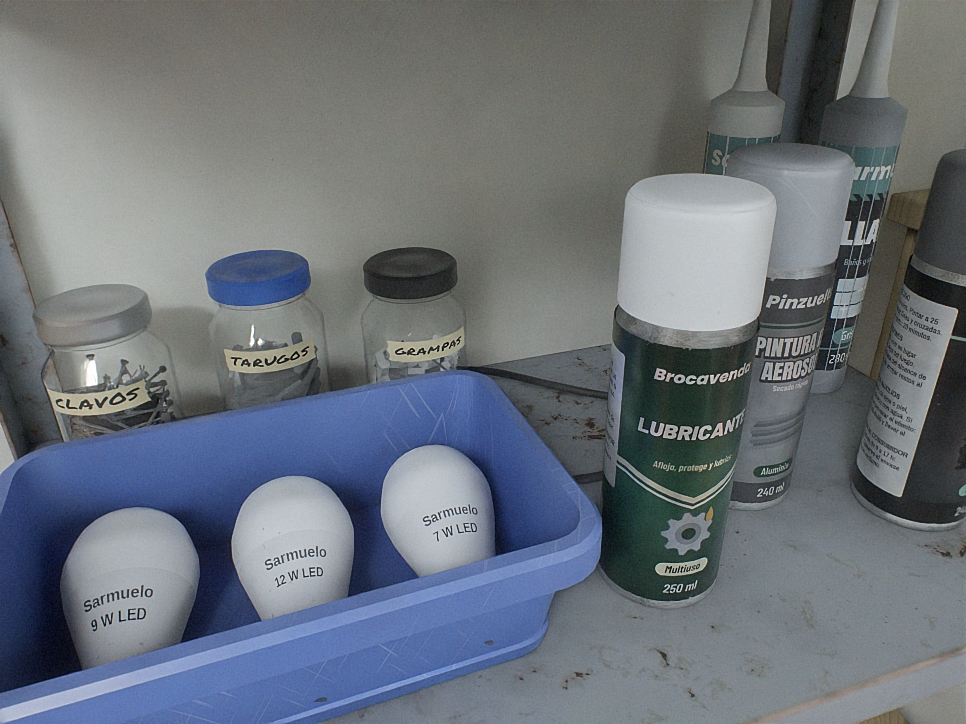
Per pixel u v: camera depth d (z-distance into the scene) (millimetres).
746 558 397
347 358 581
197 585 350
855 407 532
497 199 563
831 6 550
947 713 816
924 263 370
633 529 351
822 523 421
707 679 329
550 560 294
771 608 366
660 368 307
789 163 346
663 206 283
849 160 353
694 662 338
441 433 436
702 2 548
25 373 487
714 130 512
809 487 450
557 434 506
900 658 338
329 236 534
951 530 414
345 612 269
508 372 573
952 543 405
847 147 471
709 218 276
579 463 476
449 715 315
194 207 495
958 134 682
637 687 326
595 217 597
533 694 324
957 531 413
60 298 436
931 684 346
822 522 422
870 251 503
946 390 375
